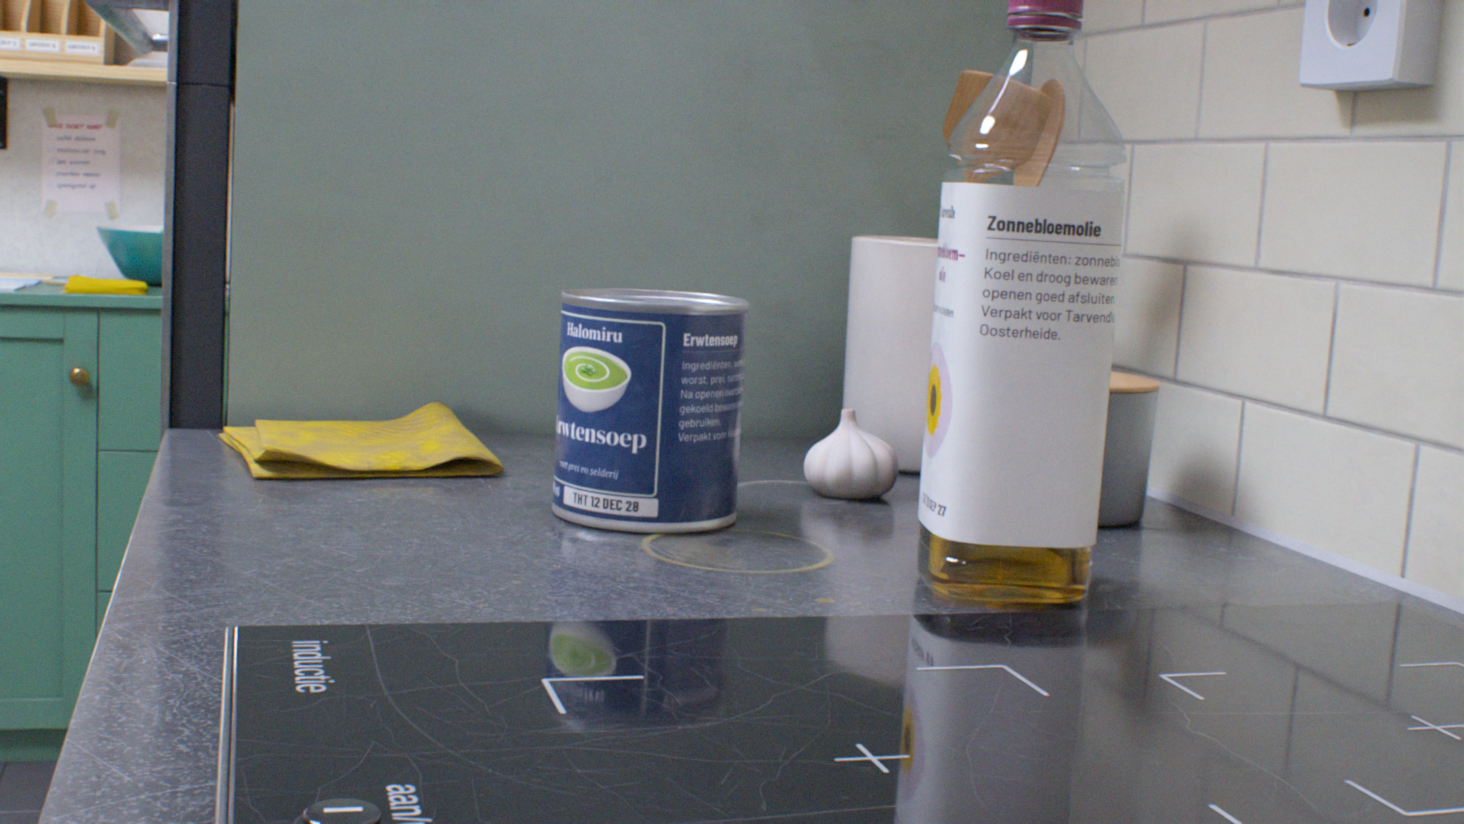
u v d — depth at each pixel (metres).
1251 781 0.494
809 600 0.712
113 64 3.075
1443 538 0.771
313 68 1.061
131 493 2.810
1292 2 0.894
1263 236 0.918
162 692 0.538
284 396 1.084
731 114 1.141
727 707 0.539
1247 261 0.933
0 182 3.073
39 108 3.075
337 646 0.582
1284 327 0.897
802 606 0.701
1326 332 0.861
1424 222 0.789
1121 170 1.072
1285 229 0.898
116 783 0.457
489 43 1.090
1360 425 0.833
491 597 0.687
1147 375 1.036
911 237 1.147
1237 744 0.528
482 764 0.474
